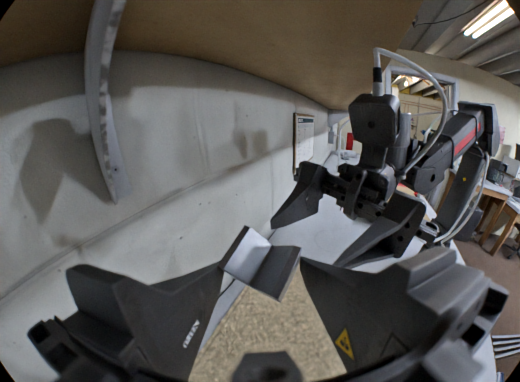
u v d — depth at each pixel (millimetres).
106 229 118
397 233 98
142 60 108
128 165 131
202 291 64
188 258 224
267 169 397
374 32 81
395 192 92
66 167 76
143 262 158
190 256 227
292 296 295
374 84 102
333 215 567
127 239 139
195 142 202
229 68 215
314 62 190
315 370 151
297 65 209
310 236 475
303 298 288
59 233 73
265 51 158
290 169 545
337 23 83
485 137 111
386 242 109
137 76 111
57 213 71
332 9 66
